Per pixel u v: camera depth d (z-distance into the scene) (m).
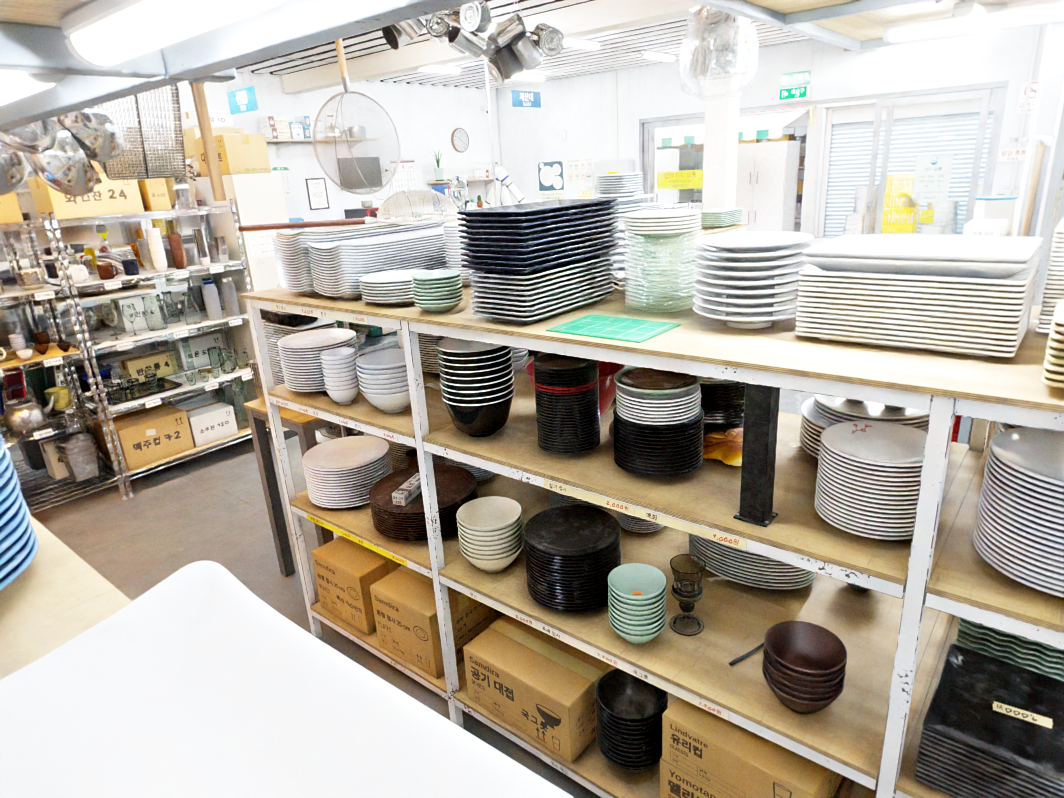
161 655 0.285
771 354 1.221
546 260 1.530
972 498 1.365
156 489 4.133
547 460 1.661
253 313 2.263
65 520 3.809
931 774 1.216
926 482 1.060
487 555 1.887
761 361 1.184
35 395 4.066
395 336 3.052
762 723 1.398
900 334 1.175
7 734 0.248
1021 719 1.204
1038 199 2.447
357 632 2.470
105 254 4.058
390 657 2.338
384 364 2.105
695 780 1.604
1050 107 2.354
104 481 4.293
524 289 1.504
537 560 1.738
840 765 1.311
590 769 1.853
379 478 2.407
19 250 5.015
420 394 1.831
